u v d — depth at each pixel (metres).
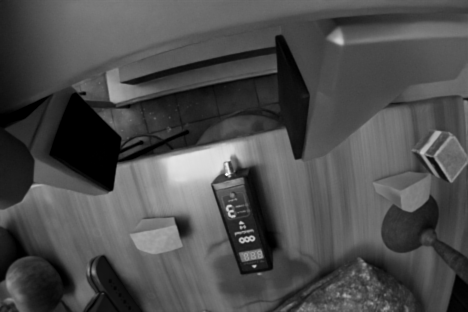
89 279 0.193
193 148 0.180
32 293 0.177
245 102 1.068
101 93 1.167
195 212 0.187
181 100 1.110
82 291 0.231
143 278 0.209
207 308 0.204
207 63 0.871
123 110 1.163
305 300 0.154
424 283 0.168
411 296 0.132
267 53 0.855
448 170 0.126
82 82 1.175
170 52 0.829
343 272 0.153
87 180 0.059
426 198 0.140
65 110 0.053
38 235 0.228
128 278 0.213
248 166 0.174
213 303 0.202
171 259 0.199
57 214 0.214
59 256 0.227
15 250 0.228
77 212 0.208
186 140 1.140
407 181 0.140
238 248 0.156
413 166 0.155
